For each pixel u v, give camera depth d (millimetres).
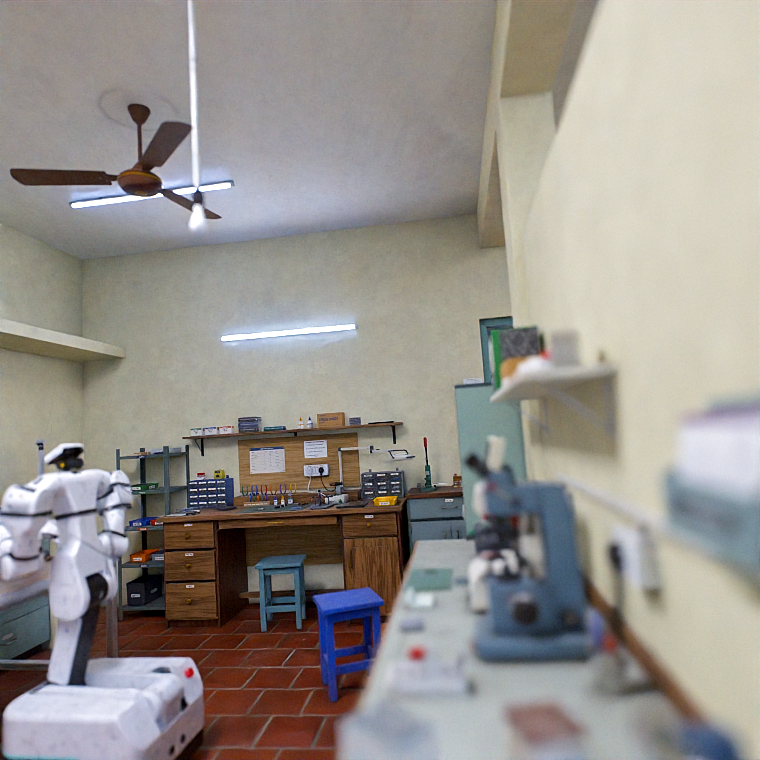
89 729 1901
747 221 608
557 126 3207
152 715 2035
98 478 2369
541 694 1008
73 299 4741
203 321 4674
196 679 2341
